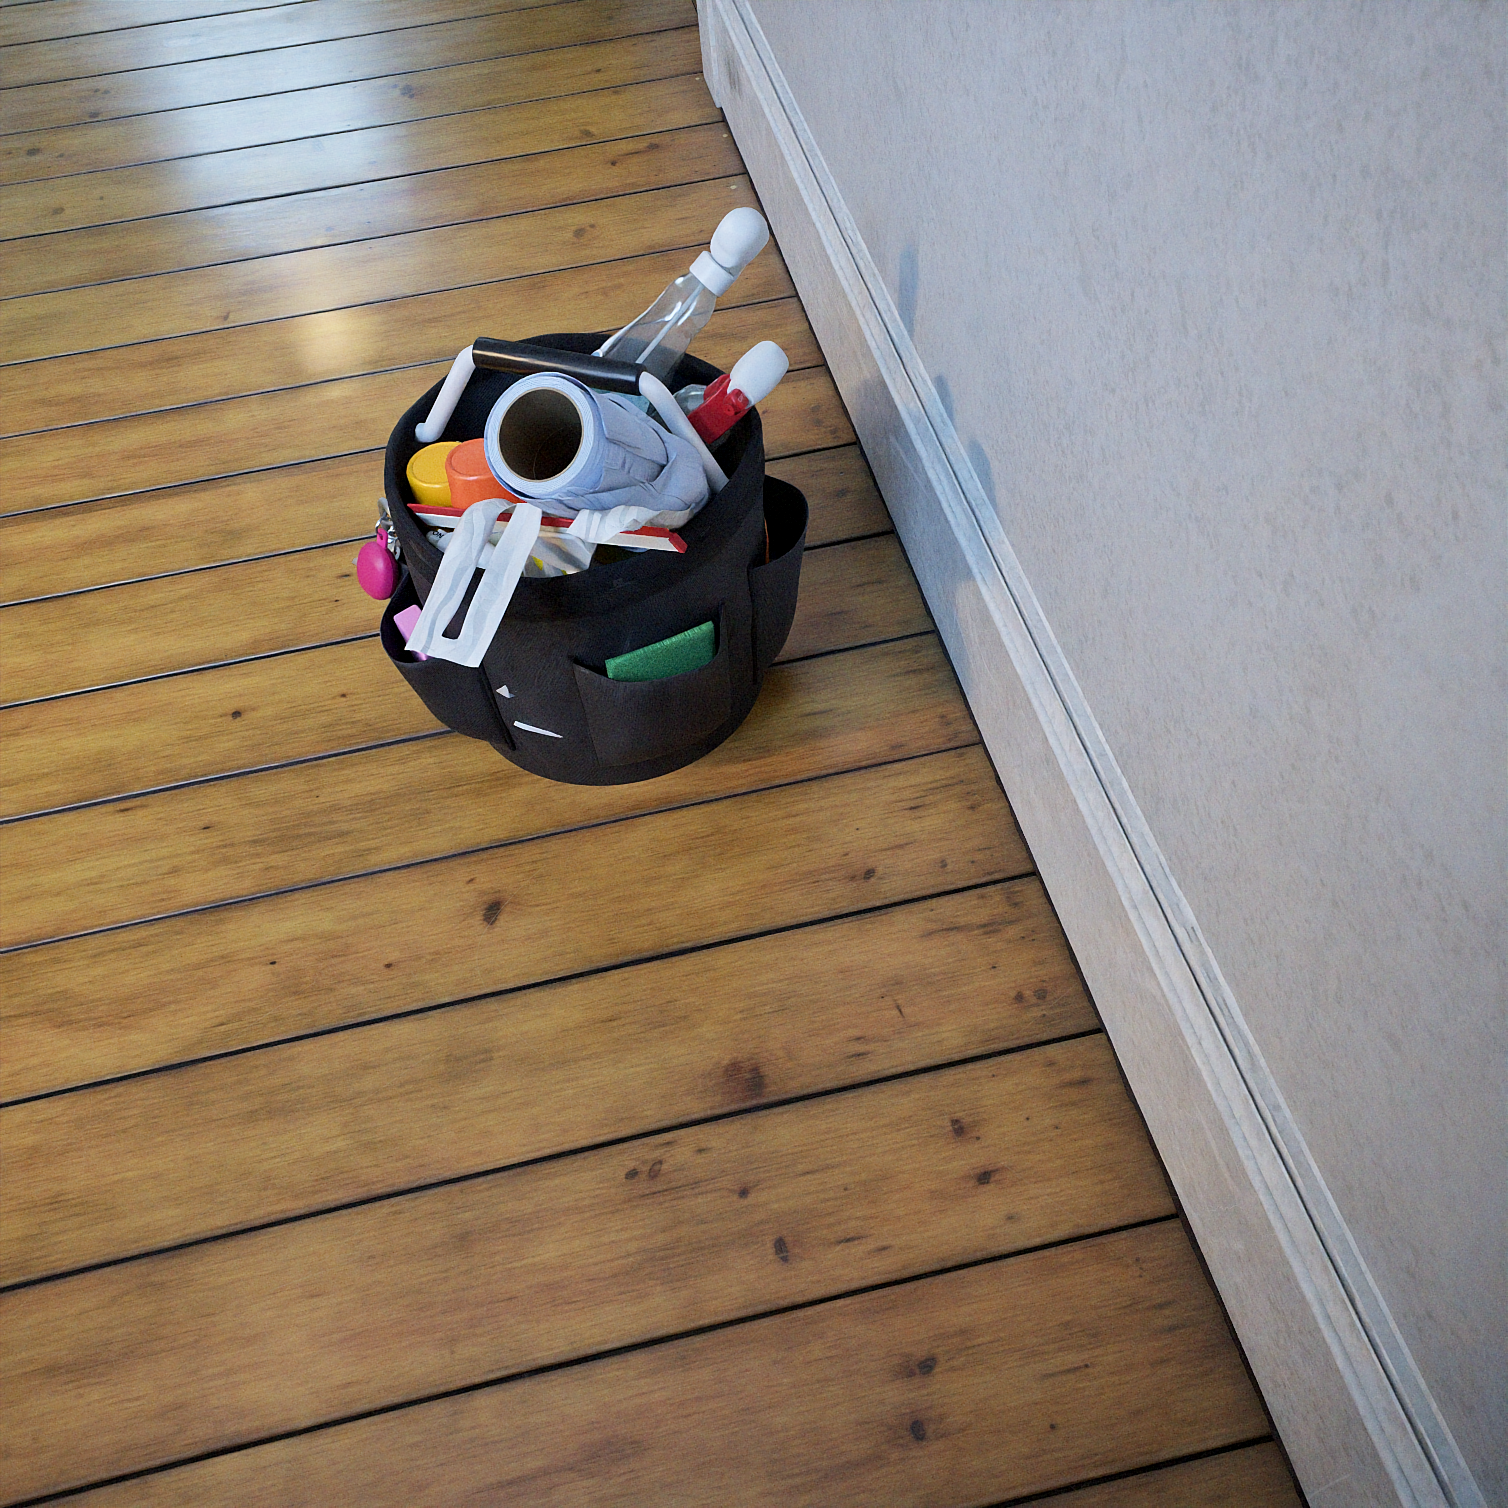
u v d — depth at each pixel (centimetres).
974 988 113.6
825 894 120.1
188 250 190.2
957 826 123.6
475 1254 103.0
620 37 220.3
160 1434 97.0
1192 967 92.0
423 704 136.8
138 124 212.5
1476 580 56.0
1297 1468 89.8
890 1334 97.6
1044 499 105.3
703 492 112.1
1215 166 69.8
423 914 121.7
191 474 160.9
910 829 123.7
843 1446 93.5
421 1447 95.3
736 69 185.1
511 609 110.5
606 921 119.9
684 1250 102.2
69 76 223.2
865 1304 99.0
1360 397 61.3
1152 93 74.9
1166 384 80.3
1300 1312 83.7
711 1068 110.8
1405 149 55.0
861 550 146.0
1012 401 108.0
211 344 176.5
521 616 111.0
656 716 117.4
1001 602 115.6
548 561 112.1
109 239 193.0
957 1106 107.5
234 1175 108.1
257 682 140.1
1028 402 104.4
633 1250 102.4
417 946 119.7
